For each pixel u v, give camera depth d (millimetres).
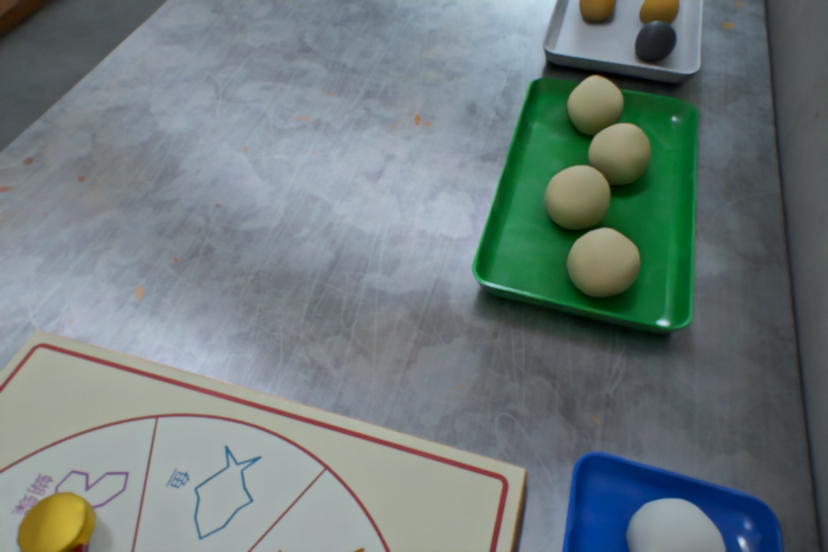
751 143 510
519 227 447
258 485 314
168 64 578
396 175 485
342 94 551
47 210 459
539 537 316
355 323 397
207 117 529
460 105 542
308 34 612
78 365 357
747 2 650
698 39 575
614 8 638
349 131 519
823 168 420
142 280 419
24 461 322
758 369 378
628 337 392
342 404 362
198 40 604
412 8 644
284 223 452
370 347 386
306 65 579
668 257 429
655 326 377
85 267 426
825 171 416
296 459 322
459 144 509
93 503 308
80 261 429
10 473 318
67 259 430
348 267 427
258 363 379
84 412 339
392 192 473
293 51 593
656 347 387
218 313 402
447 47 599
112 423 335
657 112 525
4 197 467
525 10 642
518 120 500
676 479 319
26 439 329
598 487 328
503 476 317
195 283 417
